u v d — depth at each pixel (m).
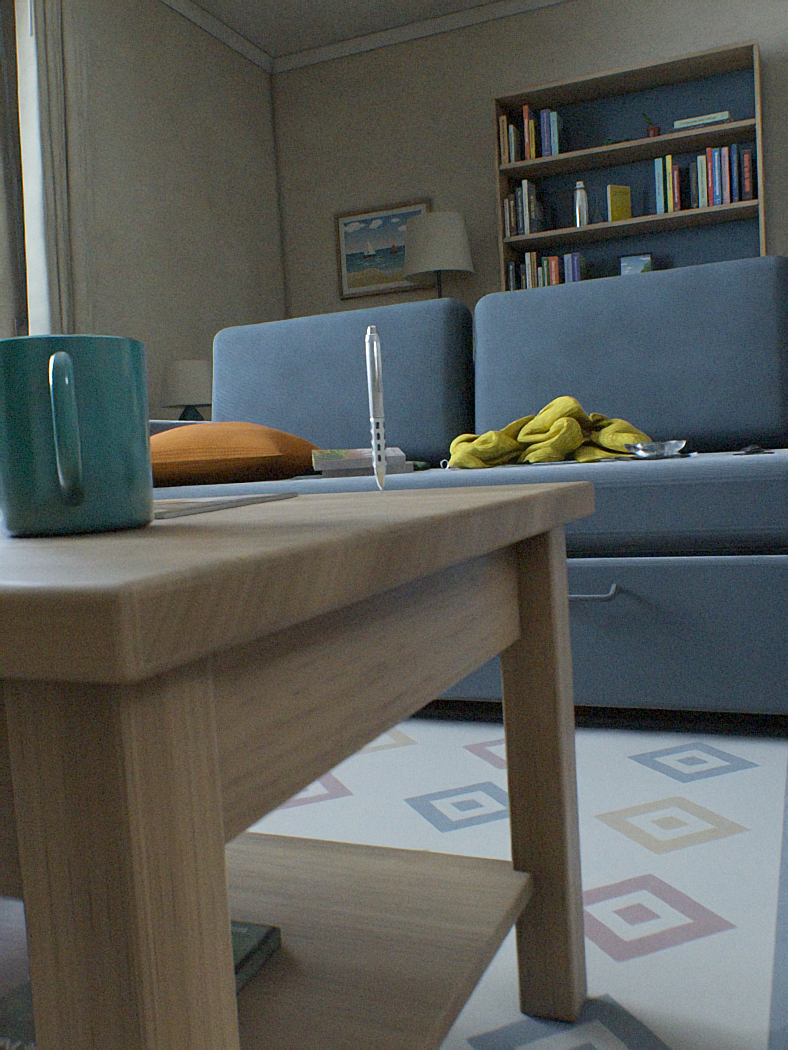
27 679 0.296
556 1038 0.761
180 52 4.433
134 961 0.289
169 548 0.357
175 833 0.302
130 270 4.060
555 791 0.766
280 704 0.421
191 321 4.452
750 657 1.438
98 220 3.884
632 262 4.412
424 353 2.244
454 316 2.247
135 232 4.097
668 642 1.483
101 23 3.935
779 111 4.239
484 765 1.438
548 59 4.607
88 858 0.292
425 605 0.580
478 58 4.739
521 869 0.783
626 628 1.506
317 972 0.646
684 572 1.464
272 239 5.153
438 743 1.563
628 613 1.503
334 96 5.053
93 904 0.293
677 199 4.203
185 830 0.307
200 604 0.282
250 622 0.307
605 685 1.527
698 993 0.811
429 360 2.239
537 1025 0.779
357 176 5.042
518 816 0.780
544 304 2.137
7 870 0.341
